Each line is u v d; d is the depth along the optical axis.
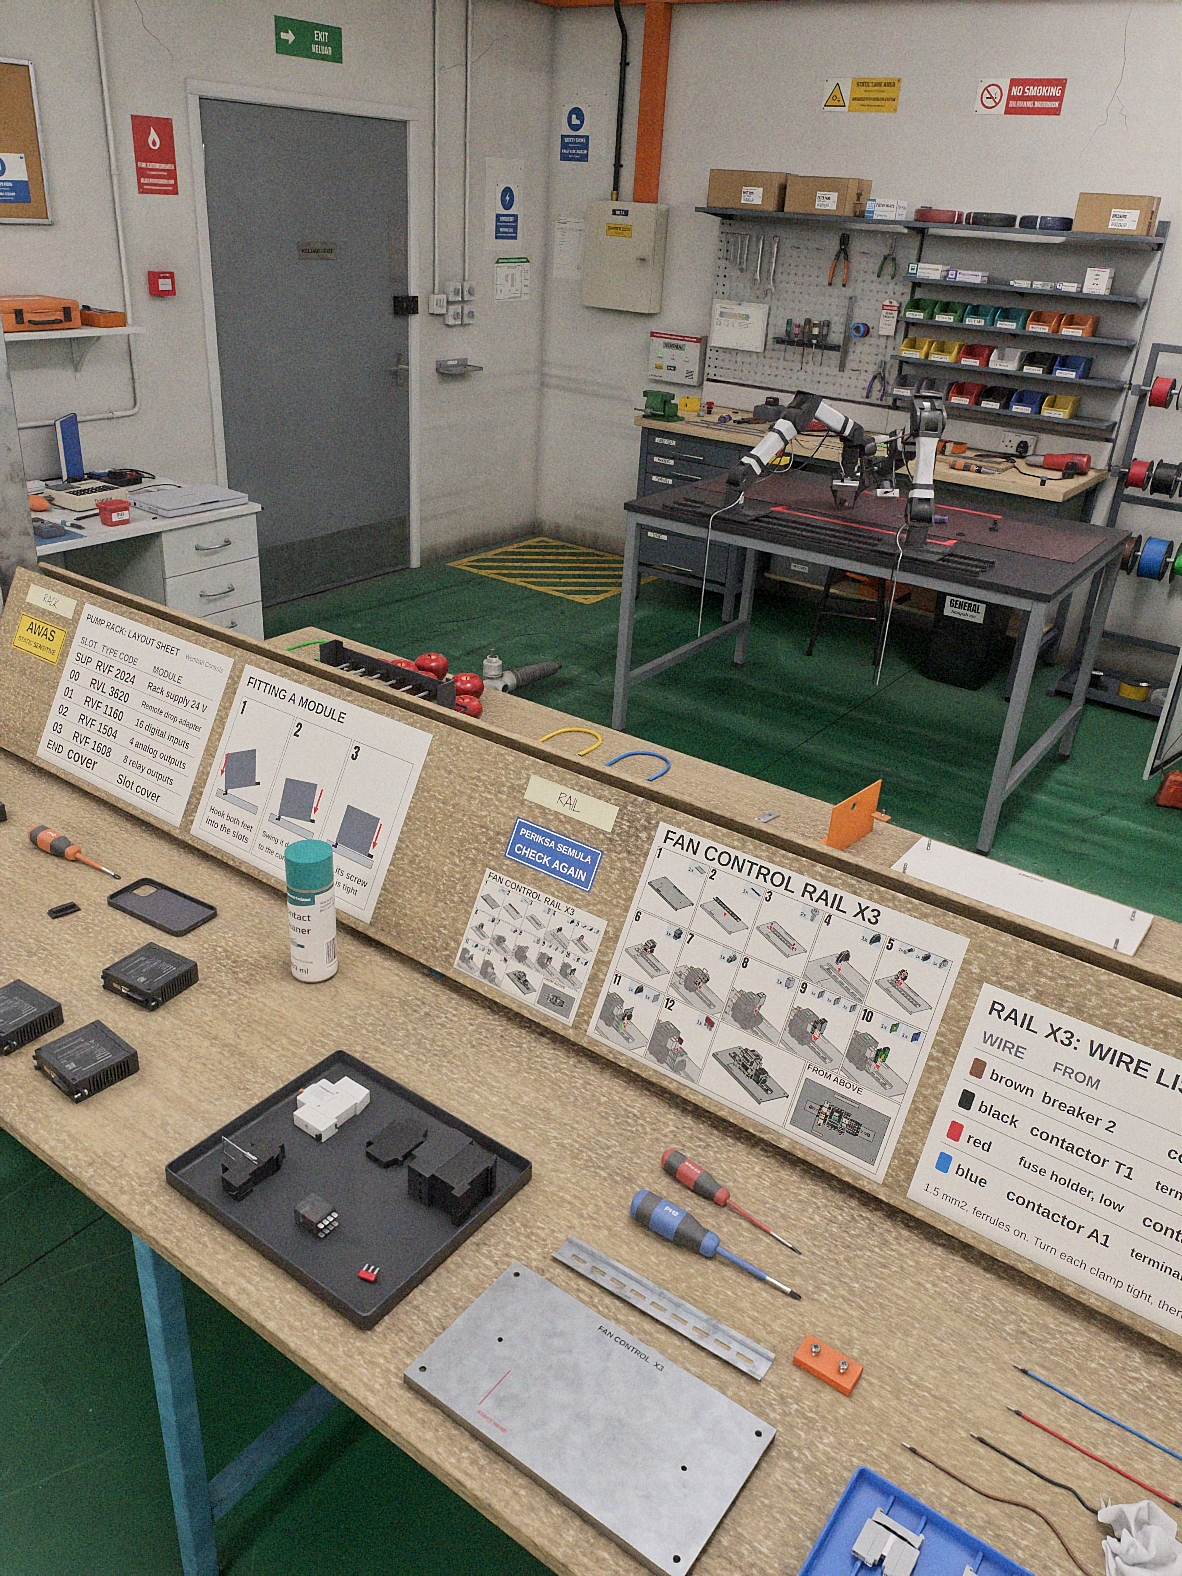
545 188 6.241
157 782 2.052
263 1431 1.928
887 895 1.407
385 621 5.502
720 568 5.640
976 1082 1.330
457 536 6.513
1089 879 3.709
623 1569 0.993
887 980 1.393
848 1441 1.107
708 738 4.515
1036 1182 1.286
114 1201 1.314
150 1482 1.842
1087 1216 1.258
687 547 5.709
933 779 4.302
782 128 5.446
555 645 5.343
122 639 2.146
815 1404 1.140
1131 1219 1.237
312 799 1.871
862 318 5.431
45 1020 1.552
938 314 5.085
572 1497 1.031
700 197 5.785
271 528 5.449
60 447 4.326
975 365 5.055
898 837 2.185
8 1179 2.372
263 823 1.916
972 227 4.817
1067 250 4.871
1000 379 5.188
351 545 5.888
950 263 5.152
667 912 1.544
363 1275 1.234
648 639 5.487
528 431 6.734
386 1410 1.109
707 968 1.506
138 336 4.626
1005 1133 1.308
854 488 4.104
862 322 5.437
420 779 1.772
